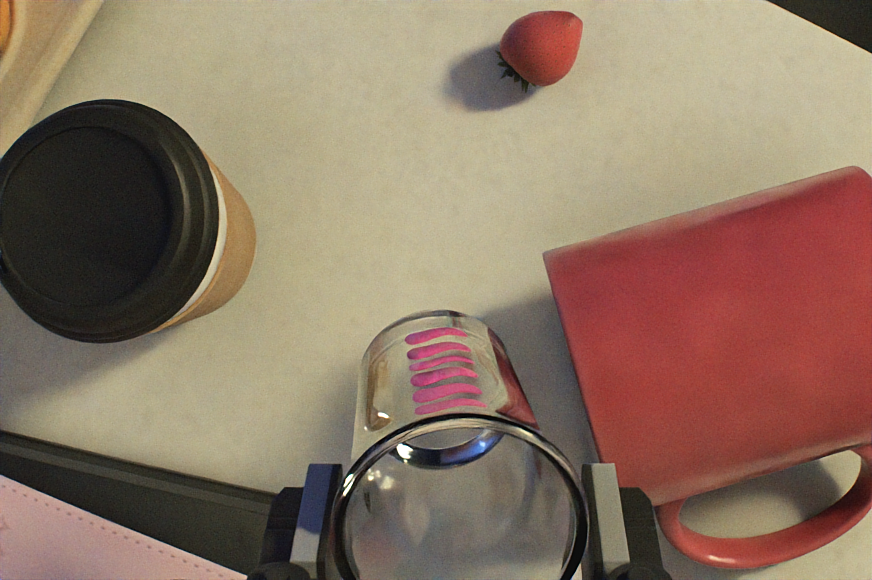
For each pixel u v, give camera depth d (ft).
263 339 1.475
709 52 1.435
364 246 1.467
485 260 1.452
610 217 1.439
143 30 1.507
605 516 0.861
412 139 1.467
